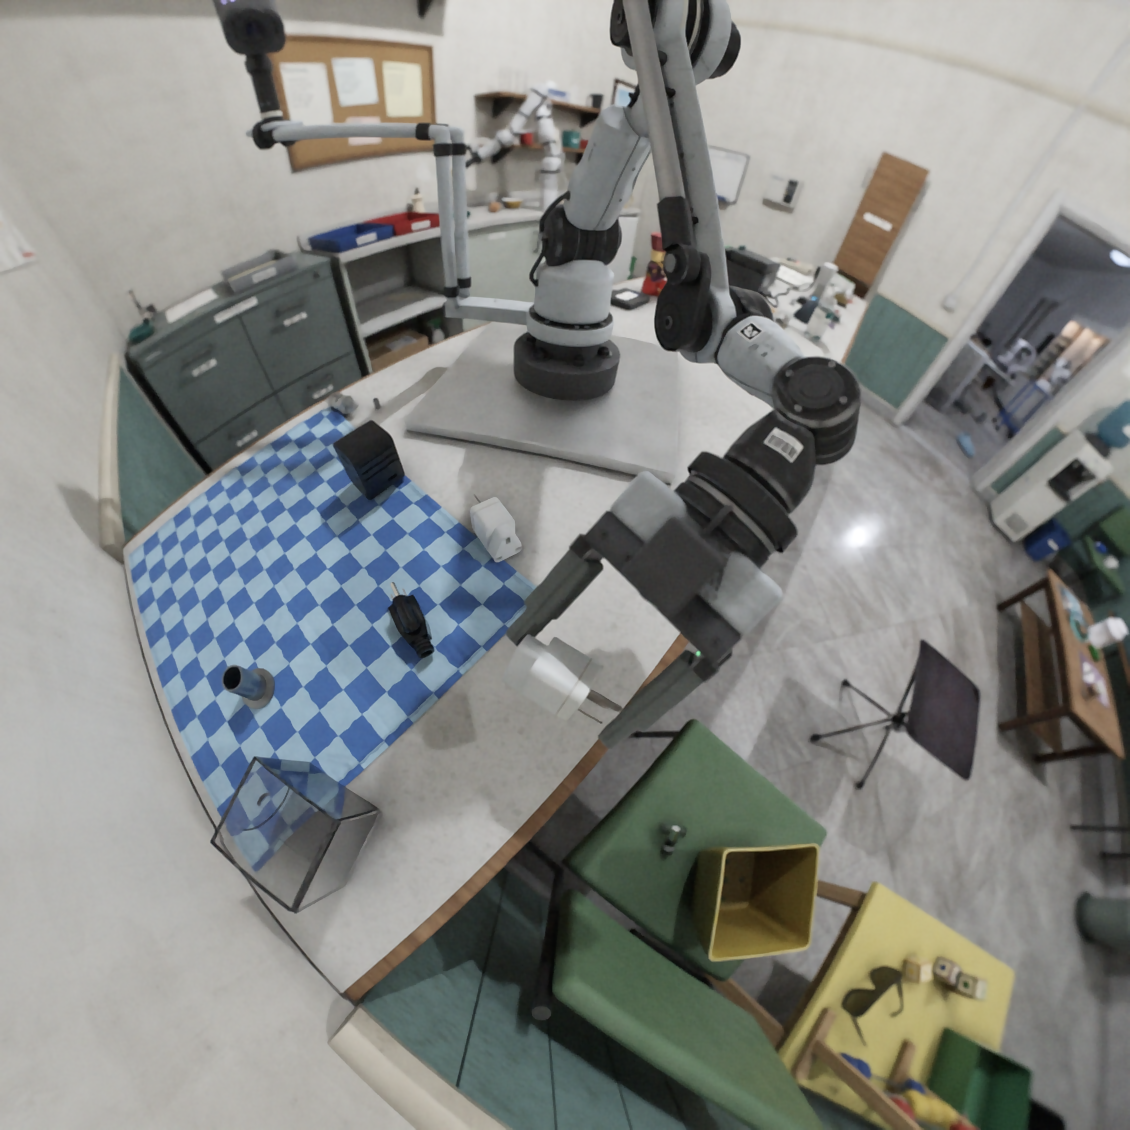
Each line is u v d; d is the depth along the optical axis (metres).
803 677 1.261
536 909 0.636
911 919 0.424
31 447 0.208
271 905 0.173
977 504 2.116
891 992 0.338
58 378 0.306
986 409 3.705
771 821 0.592
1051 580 1.161
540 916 0.613
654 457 0.448
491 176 1.617
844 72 1.013
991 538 1.910
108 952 0.065
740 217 2.258
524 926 0.513
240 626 0.298
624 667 0.324
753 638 1.338
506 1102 0.128
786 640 1.342
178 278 0.861
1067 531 1.666
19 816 0.070
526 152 1.616
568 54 1.166
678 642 0.343
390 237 1.191
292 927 0.167
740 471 0.158
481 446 0.458
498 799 0.255
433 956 0.276
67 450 0.284
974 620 1.477
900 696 1.225
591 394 0.497
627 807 0.606
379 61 0.751
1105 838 0.708
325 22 0.528
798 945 0.349
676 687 0.183
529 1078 0.162
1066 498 1.415
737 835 0.578
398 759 0.262
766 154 1.741
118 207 0.529
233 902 0.160
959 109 0.798
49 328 0.309
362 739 0.265
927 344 1.928
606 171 0.243
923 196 1.243
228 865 0.187
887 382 2.360
